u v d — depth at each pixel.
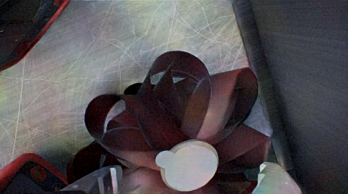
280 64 0.144
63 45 0.153
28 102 0.162
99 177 0.089
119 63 0.160
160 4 0.151
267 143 0.147
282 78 0.149
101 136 0.123
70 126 0.170
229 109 0.125
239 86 0.137
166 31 0.157
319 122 0.126
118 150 0.109
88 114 0.113
